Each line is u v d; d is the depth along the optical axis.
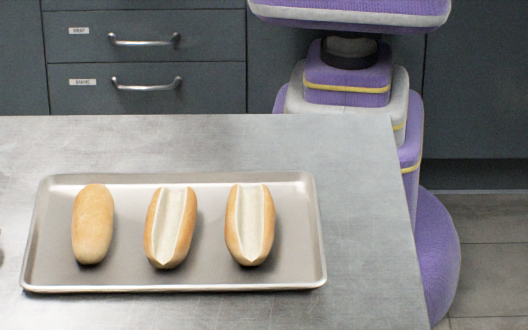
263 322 1.541
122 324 1.538
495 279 3.086
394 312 1.556
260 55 3.115
